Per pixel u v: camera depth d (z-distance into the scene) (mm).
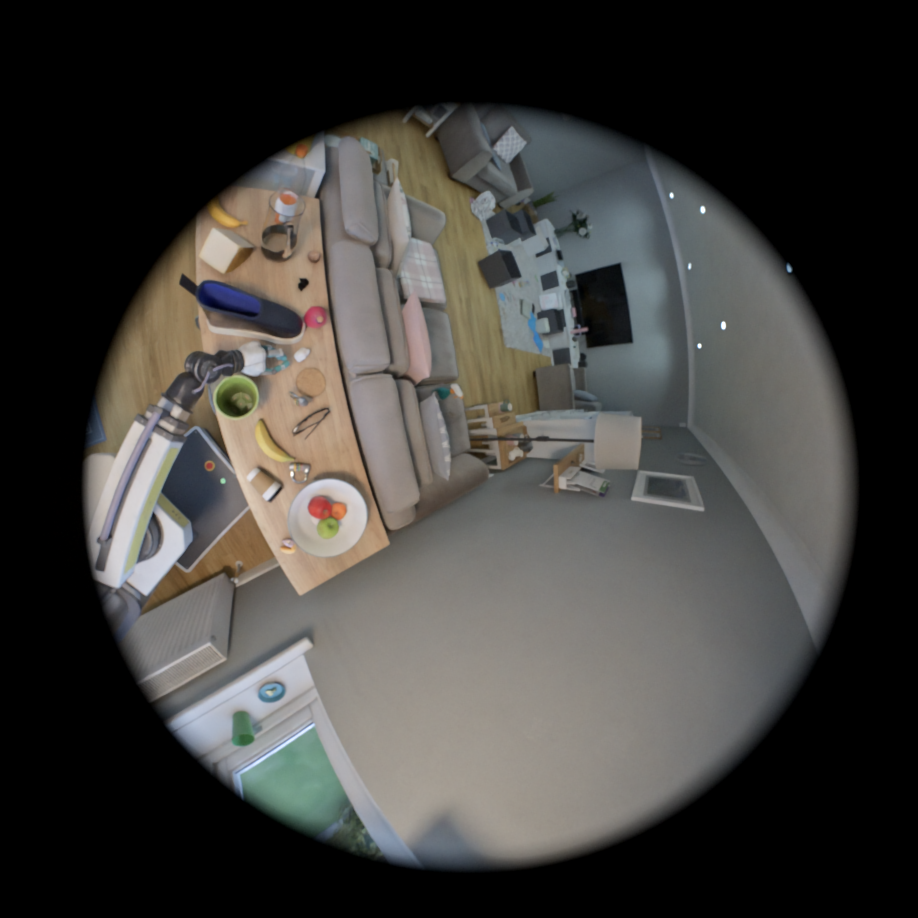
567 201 2275
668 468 1501
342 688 463
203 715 280
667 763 193
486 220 1963
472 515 1368
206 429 743
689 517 896
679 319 2273
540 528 1114
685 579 596
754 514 729
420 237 1067
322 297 567
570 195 2180
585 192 2018
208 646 423
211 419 806
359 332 623
